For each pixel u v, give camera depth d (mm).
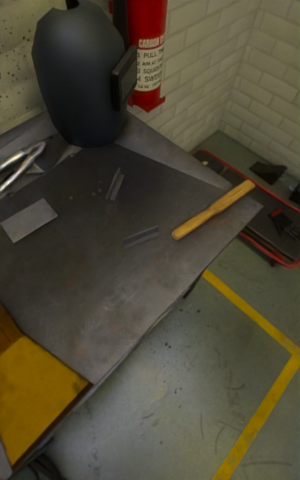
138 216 672
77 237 638
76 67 561
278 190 1811
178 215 677
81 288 579
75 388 477
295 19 1313
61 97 617
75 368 506
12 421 452
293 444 1154
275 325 1388
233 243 1607
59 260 608
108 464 1100
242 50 1557
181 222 668
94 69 573
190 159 769
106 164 749
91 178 723
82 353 519
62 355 516
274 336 1362
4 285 577
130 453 1119
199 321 1384
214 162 1720
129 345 529
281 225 1526
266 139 1835
